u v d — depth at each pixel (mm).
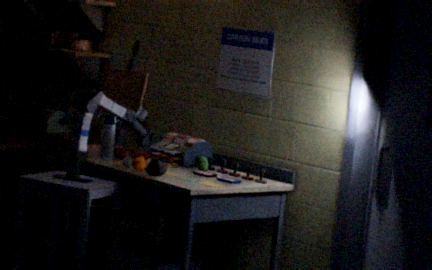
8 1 7831
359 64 5523
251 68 6083
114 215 5709
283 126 5914
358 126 5543
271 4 5976
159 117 6650
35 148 6700
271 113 5979
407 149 5529
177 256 6129
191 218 5410
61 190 5487
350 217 5609
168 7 6588
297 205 5844
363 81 5516
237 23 6166
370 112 5589
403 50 5545
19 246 5618
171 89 6570
